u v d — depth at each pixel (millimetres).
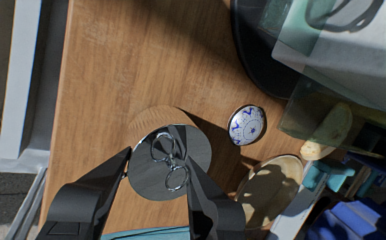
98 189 102
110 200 134
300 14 138
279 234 432
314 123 330
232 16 194
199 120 231
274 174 334
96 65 166
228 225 112
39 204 604
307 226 2406
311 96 299
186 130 167
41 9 499
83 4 147
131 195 234
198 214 148
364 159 517
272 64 225
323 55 119
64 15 591
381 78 97
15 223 530
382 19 97
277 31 207
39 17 499
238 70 226
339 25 114
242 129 236
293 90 260
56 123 171
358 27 105
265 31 203
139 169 165
